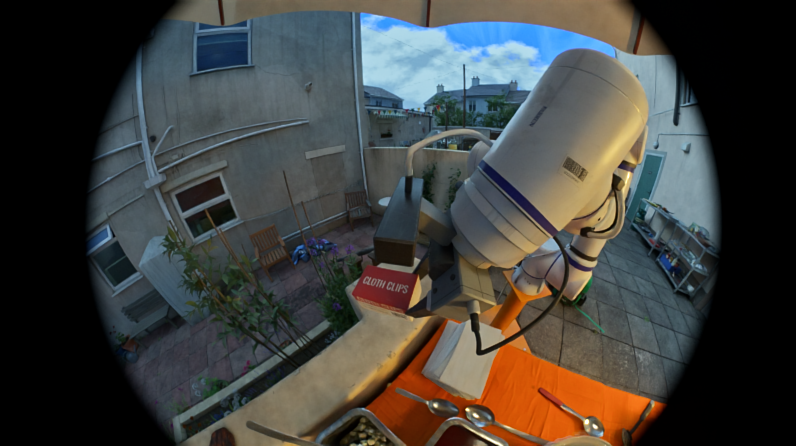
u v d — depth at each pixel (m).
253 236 2.662
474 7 0.372
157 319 0.929
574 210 0.089
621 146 0.052
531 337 1.005
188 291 1.431
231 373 1.124
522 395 0.295
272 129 2.470
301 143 3.091
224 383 0.844
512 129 0.104
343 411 0.278
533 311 1.210
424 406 0.325
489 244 0.125
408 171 0.159
